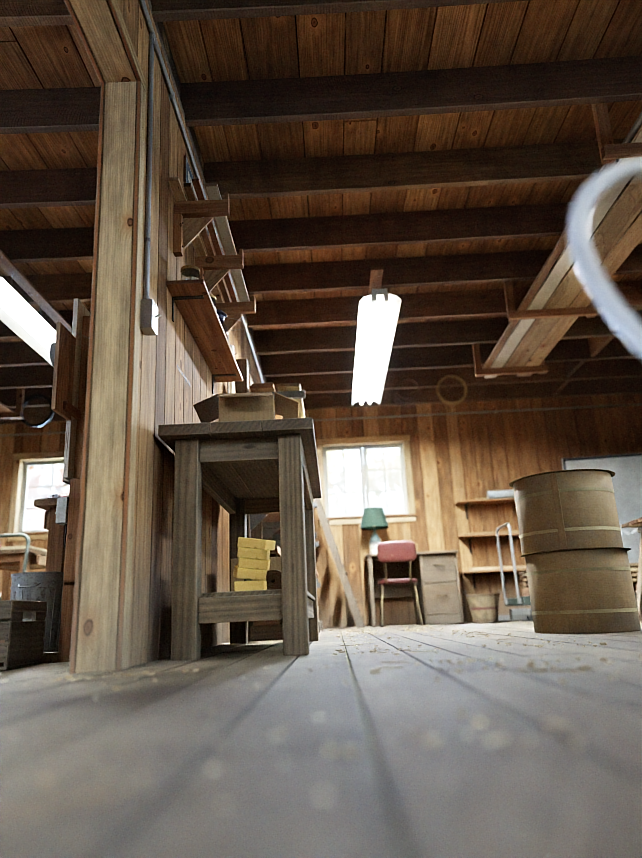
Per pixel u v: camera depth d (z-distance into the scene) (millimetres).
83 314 3155
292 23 3136
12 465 8052
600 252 4294
